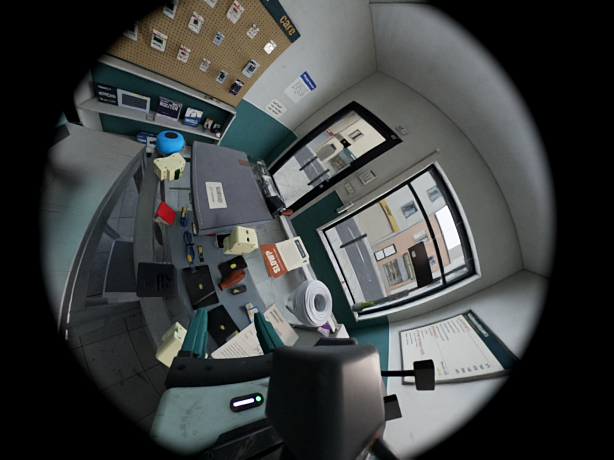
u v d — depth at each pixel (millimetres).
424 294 836
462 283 501
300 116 1434
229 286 217
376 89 798
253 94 853
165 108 419
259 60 479
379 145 1033
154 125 495
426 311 728
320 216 1570
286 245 434
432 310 680
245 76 597
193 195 218
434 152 621
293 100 1113
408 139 788
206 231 228
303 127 1572
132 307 115
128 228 394
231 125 1139
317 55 527
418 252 906
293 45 399
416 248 923
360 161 1211
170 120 542
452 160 517
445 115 409
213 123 967
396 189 1062
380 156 1042
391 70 513
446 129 461
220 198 280
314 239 1644
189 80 370
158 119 433
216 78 489
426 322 619
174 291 110
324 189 1519
